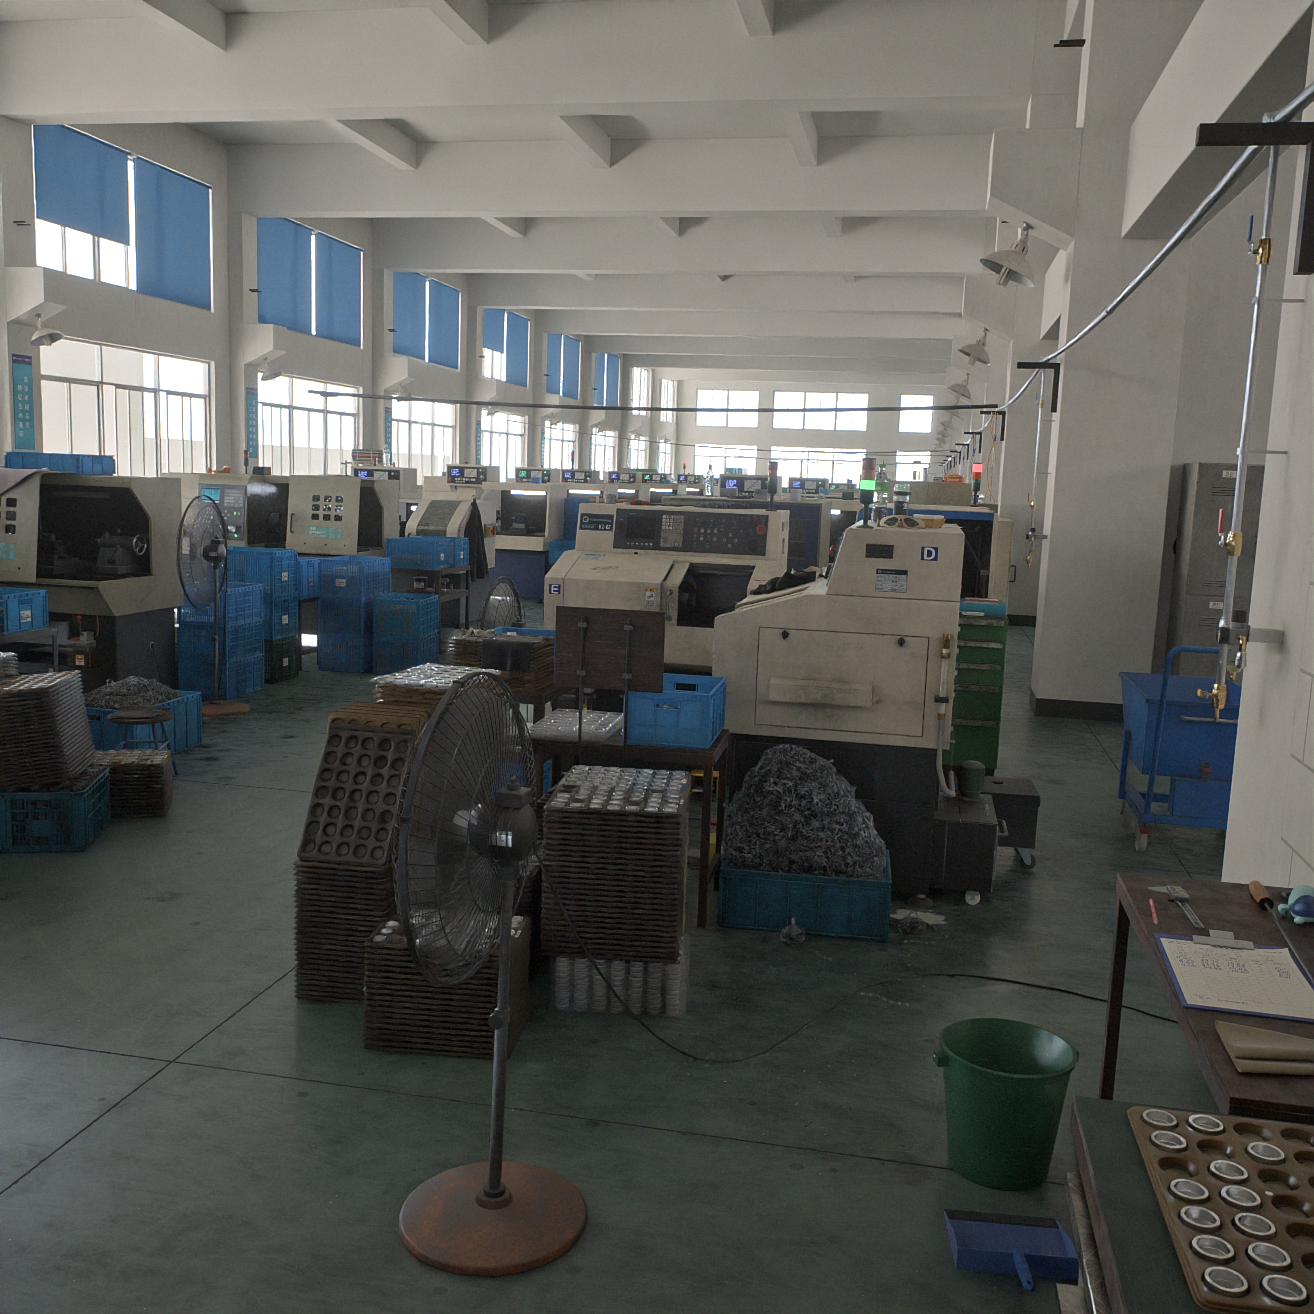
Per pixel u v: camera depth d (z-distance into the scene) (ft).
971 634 22.245
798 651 15.517
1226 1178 4.742
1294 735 9.548
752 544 21.317
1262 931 7.598
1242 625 10.082
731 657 15.692
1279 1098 5.494
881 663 15.337
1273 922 7.767
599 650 14.458
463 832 8.389
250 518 35.470
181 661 27.493
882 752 15.583
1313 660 9.215
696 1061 11.344
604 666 14.474
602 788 12.885
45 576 25.068
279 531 37.122
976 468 27.812
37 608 21.418
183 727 22.474
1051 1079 9.208
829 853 14.517
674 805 12.299
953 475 35.574
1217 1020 6.175
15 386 55.509
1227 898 8.196
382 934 11.390
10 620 20.798
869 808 15.711
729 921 14.705
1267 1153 4.992
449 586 40.666
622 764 21.192
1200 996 6.547
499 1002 8.575
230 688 27.512
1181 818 18.068
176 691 22.667
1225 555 27.222
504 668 18.040
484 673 8.467
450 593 36.826
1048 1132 9.399
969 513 23.565
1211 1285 4.101
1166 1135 5.058
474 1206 8.735
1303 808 9.219
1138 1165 4.903
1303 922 7.717
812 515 29.638
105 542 25.435
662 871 12.125
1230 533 10.396
